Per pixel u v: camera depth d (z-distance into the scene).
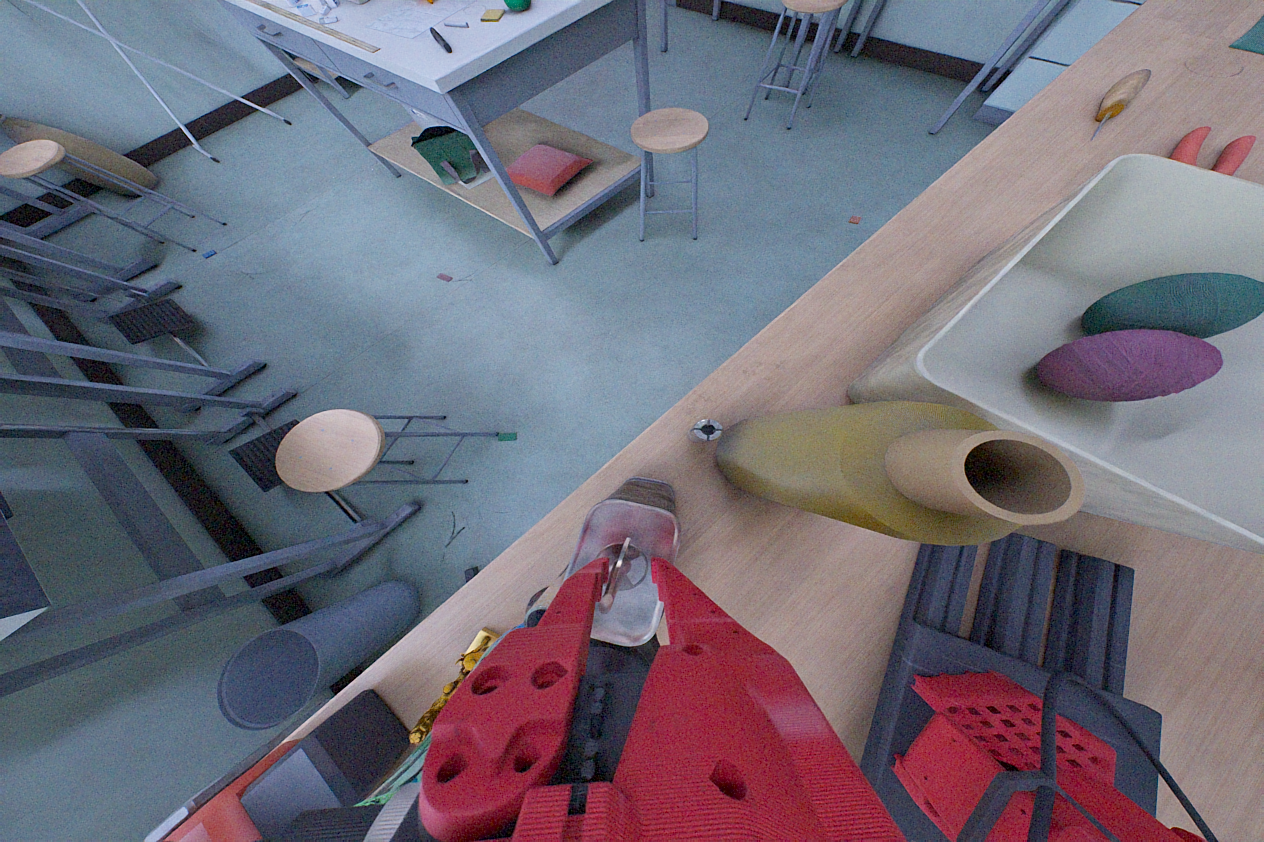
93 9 1.474
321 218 1.626
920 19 1.538
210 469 1.211
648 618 0.116
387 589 0.967
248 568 0.696
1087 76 0.335
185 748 0.662
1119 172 0.196
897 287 0.268
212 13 1.667
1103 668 0.166
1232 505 0.152
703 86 1.760
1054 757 0.111
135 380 1.373
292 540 1.101
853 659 0.188
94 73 1.583
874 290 0.269
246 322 1.436
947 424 0.086
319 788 0.155
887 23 1.607
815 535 0.211
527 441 1.159
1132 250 0.221
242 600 0.786
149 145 1.831
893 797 0.150
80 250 1.676
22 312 1.401
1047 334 0.241
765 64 1.408
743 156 1.560
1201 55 0.333
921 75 1.663
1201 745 0.166
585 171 1.351
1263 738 0.166
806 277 1.306
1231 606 0.184
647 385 1.198
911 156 1.483
